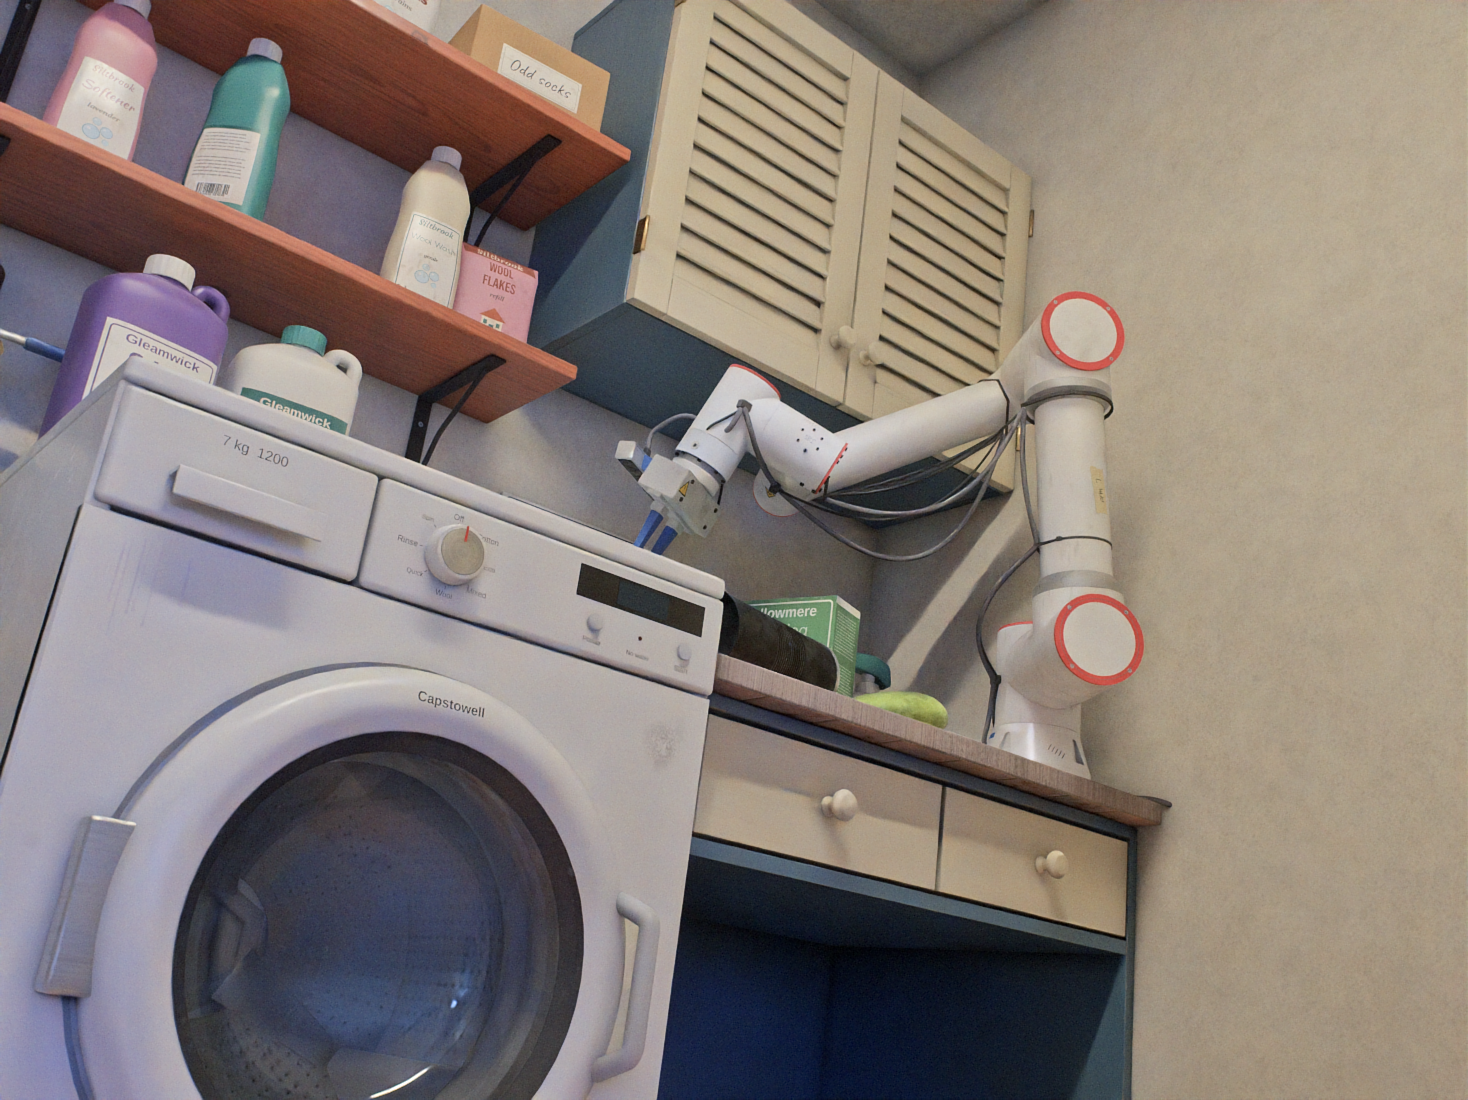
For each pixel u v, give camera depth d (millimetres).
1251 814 1771
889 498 2347
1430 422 1749
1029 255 2410
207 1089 992
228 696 1084
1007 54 2628
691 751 1361
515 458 2031
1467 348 1741
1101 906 1806
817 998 2192
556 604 1288
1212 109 2190
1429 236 1830
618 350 1962
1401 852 1613
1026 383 1900
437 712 1143
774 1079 2109
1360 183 1937
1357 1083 1571
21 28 1633
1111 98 2374
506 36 1870
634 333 1910
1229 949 1738
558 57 1914
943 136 2315
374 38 1736
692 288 1892
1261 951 1705
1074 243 2334
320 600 1147
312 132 1918
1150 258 2194
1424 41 1928
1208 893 1783
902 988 2094
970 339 2277
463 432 1983
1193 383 2053
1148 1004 1800
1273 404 1935
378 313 1729
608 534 2101
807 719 1534
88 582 1034
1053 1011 1879
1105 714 1991
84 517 1040
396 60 1771
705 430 1804
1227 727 1835
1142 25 2371
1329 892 1663
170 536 1078
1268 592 1850
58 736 1001
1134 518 2060
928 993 2053
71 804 998
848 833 1547
